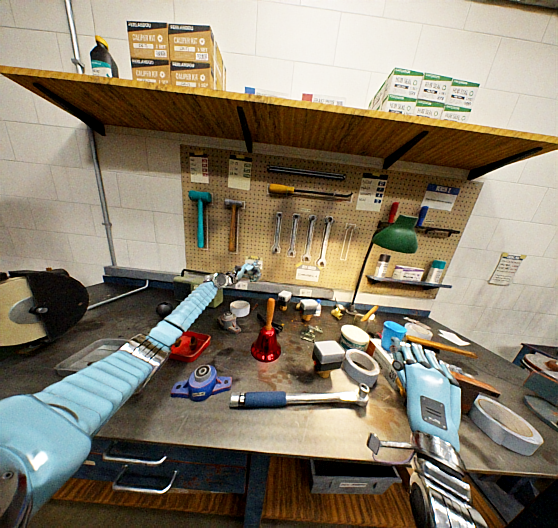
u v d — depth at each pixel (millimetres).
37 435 109
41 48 714
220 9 670
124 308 738
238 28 686
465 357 661
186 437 313
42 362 432
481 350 725
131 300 818
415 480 229
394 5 657
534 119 756
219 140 805
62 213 918
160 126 757
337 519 591
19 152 833
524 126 765
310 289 974
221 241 929
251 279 712
